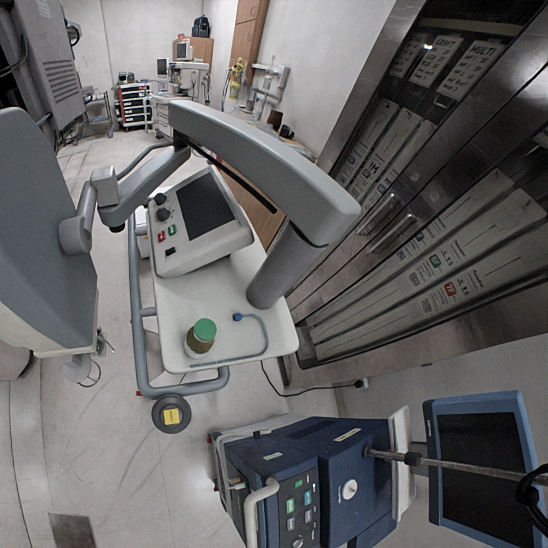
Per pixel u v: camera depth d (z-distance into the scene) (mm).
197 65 1242
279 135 997
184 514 971
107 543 872
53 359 1328
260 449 590
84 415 1198
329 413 1168
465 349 181
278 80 760
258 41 642
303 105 755
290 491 364
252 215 1301
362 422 467
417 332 336
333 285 709
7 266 126
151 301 1481
